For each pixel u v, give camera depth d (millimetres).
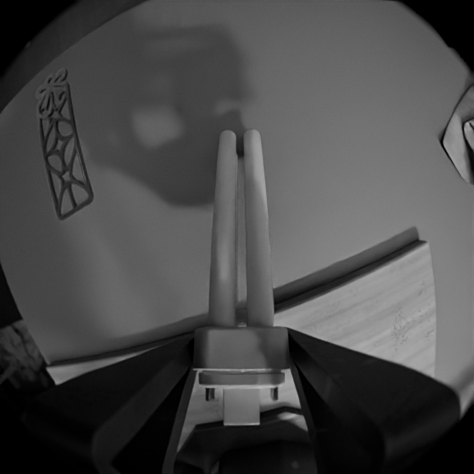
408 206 169
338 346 71
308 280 181
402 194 168
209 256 181
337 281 174
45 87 162
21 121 171
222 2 149
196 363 79
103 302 192
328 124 164
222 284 95
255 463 159
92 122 170
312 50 155
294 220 175
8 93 939
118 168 175
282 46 155
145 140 171
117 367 59
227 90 164
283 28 152
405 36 143
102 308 193
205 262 182
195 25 155
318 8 146
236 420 73
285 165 170
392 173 166
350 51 152
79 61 161
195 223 179
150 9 151
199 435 183
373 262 177
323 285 178
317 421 62
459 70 142
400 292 165
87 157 175
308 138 166
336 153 167
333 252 177
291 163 170
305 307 169
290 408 181
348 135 164
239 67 160
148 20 154
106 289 190
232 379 75
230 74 161
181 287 186
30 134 173
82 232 184
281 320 171
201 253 181
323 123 164
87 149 174
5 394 1334
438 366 190
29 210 184
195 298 187
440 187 165
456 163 157
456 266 173
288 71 159
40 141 174
